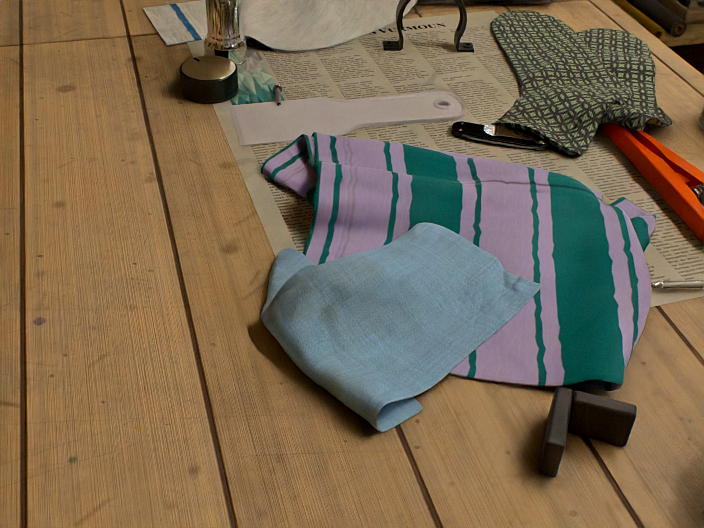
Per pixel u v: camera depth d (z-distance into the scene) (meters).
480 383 0.477
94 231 0.567
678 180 0.612
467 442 0.445
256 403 0.460
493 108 0.712
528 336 0.501
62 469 0.423
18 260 0.541
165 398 0.460
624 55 0.773
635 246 0.545
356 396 0.446
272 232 0.573
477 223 0.567
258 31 0.781
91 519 0.402
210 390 0.466
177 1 0.850
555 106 0.691
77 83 0.717
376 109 0.698
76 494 0.412
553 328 0.505
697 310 0.531
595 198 0.587
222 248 0.559
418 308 0.504
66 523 0.400
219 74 0.695
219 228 0.575
